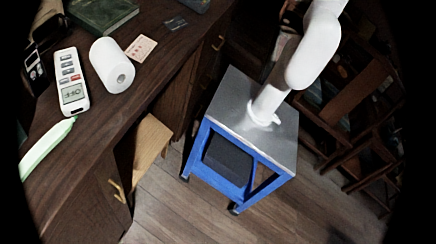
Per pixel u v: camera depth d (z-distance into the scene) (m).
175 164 1.189
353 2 2.840
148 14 0.554
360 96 1.059
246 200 0.954
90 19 0.429
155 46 0.489
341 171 1.715
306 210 1.348
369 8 2.740
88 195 0.337
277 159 0.680
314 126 1.919
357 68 3.426
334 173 1.664
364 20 2.792
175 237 0.977
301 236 1.224
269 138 0.720
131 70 0.366
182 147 1.268
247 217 1.172
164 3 0.618
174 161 1.197
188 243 0.983
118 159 0.839
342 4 0.412
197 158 1.017
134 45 0.464
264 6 3.250
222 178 1.007
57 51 0.352
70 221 0.303
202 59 0.783
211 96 1.613
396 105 0.942
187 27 0.587
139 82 0.410
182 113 0.983
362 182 1.404
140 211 0.982
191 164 0.955
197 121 1.424
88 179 0.299
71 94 0.317
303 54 0.456
